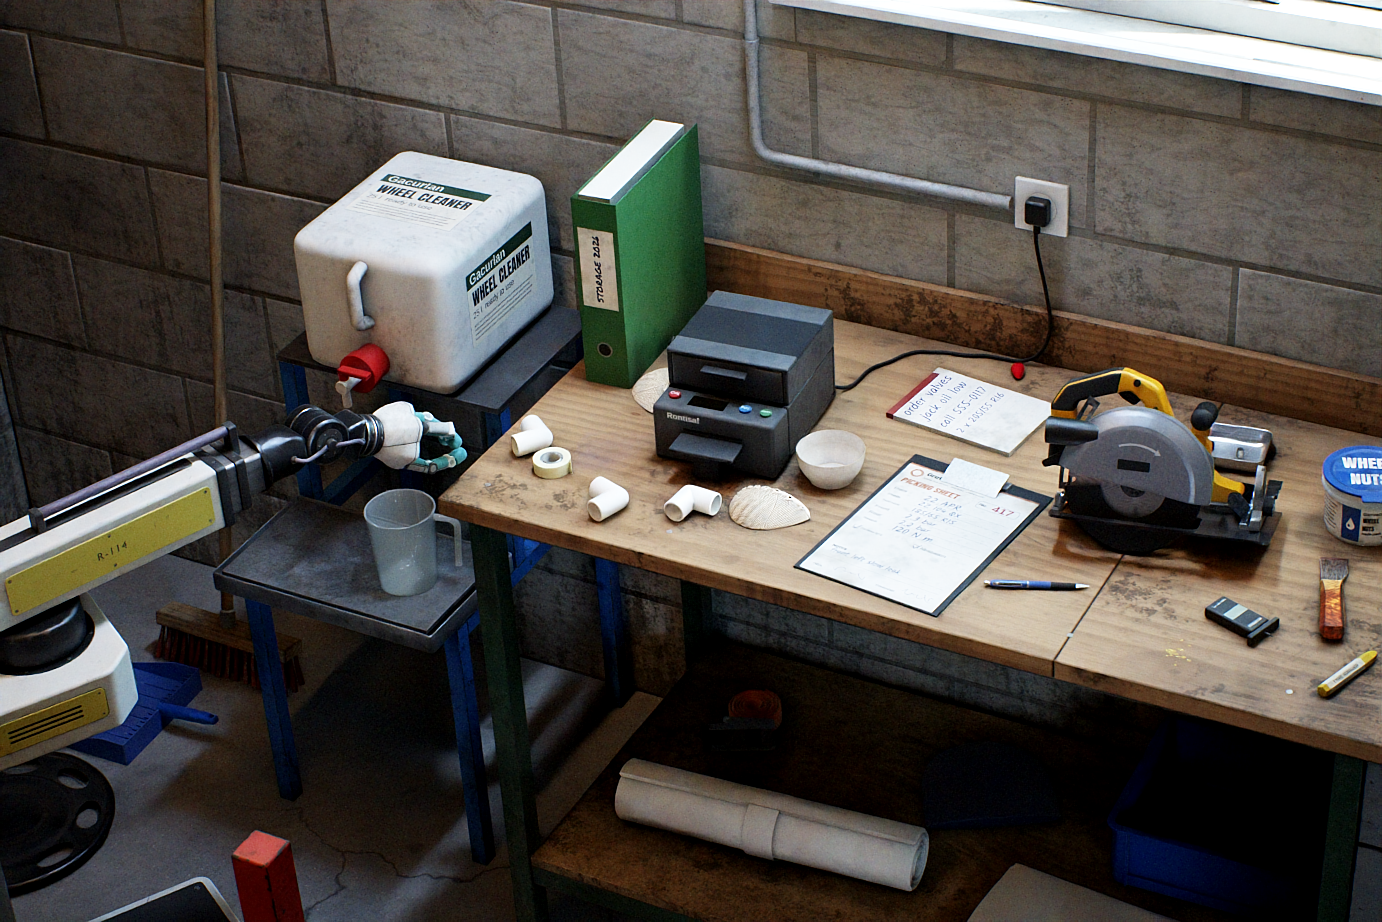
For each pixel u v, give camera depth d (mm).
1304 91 3710
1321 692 3453
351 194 4417
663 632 4897
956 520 3824
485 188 4405
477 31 4393
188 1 4662
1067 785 4415
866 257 4253
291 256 4859
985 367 4168
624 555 3831
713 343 3968
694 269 4311
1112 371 3731
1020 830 4330
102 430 5364
